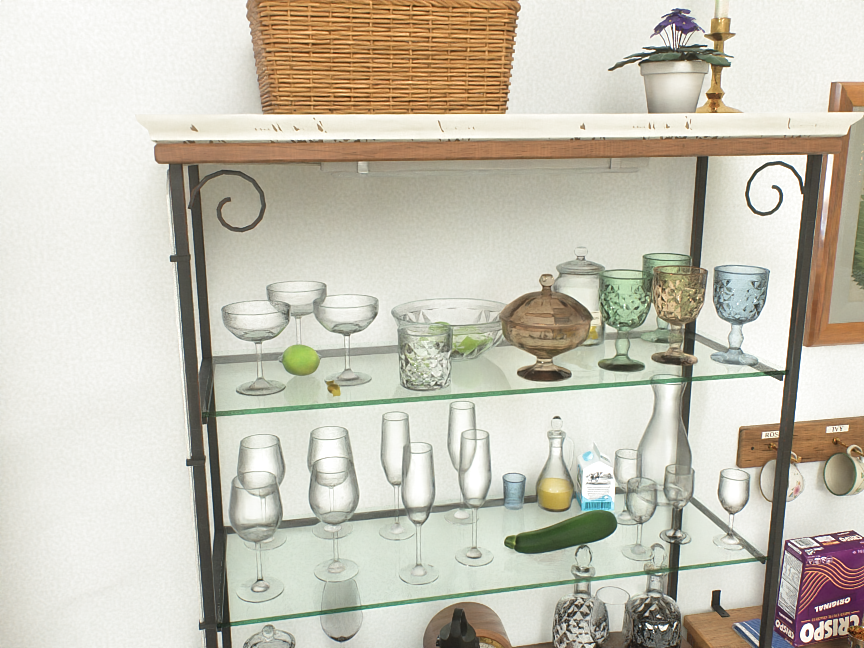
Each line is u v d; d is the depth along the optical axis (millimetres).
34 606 1487
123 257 1382
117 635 1533
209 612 1174
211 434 1436
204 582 1162
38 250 1352
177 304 1072
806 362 1712
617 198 1542
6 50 1276
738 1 1504
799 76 1562
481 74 1129
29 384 1397
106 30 1299
